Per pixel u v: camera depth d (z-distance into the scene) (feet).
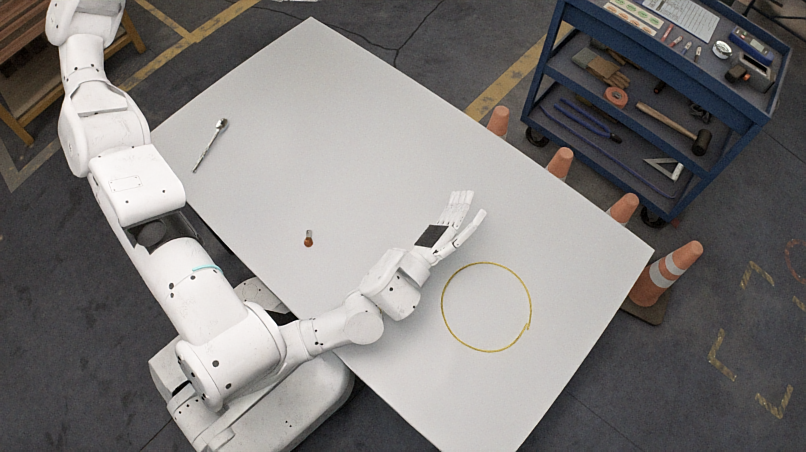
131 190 1.774
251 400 4.303
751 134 4.133
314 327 2.874
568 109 6.883
